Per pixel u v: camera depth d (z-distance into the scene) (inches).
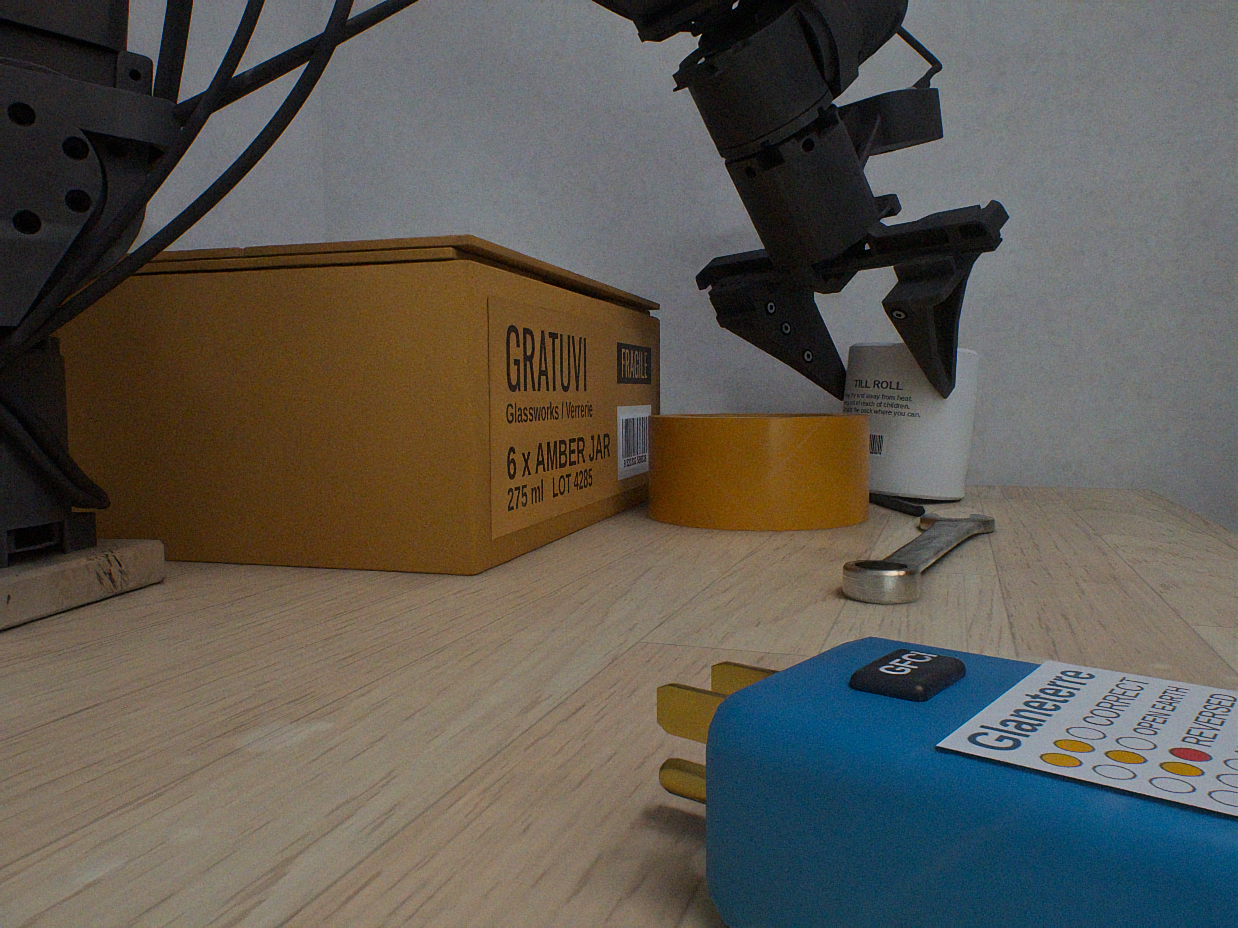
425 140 28.84
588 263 27.39
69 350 13.79
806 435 15.99
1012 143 23.55
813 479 16.09
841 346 25.22
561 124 27.38
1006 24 23.43
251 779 5.82
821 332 20.97
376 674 7.97
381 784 5.72
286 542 12.99
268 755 6.20
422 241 12.18
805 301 20.77
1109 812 3.09
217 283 13.02
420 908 4.34
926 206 24.30
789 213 17.49
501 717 6.89
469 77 28.23
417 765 6.01
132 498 13.66
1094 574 12.10
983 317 24.03
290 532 12.97
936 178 24.18
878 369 19.88
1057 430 23.64
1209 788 3.12
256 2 10.01
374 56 29.22
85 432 13.81
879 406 19.84
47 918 4.30
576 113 27.21
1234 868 2.85
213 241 25.72
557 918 4.25
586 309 16.44
